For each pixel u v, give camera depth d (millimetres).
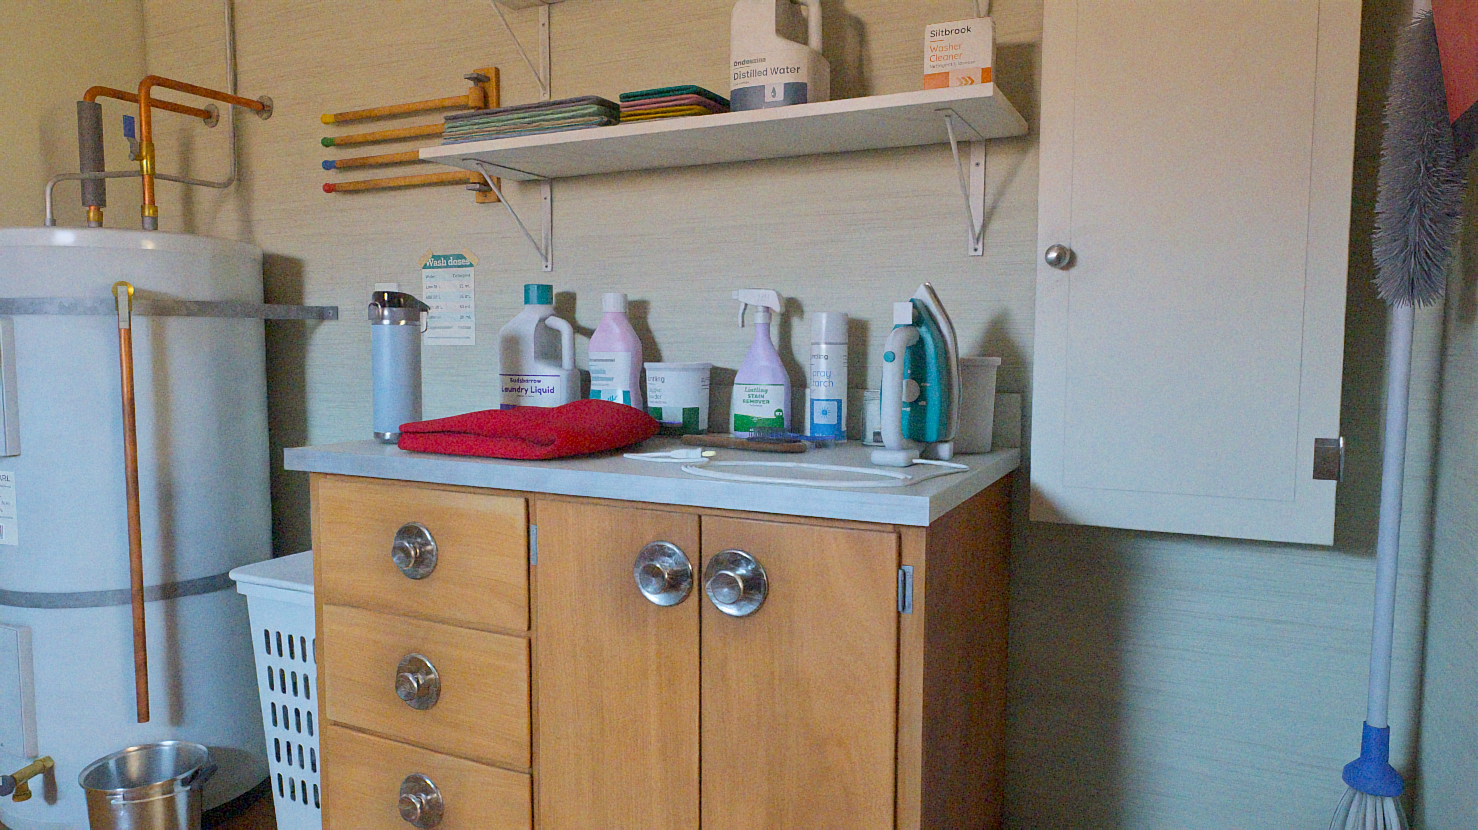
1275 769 1466
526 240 2023
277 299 2374
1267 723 1466
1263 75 1279
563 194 1973
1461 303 1242
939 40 1473
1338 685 1421
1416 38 1075
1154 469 1373
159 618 1997
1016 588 1620
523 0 1934
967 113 1411
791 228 1755
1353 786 1274
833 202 1716
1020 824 1646
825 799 1188
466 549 1420
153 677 1997
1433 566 1331
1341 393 1393
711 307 1840
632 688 1305
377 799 1541
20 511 1922
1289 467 1298
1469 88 957
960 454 1491
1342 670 1417
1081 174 1388
